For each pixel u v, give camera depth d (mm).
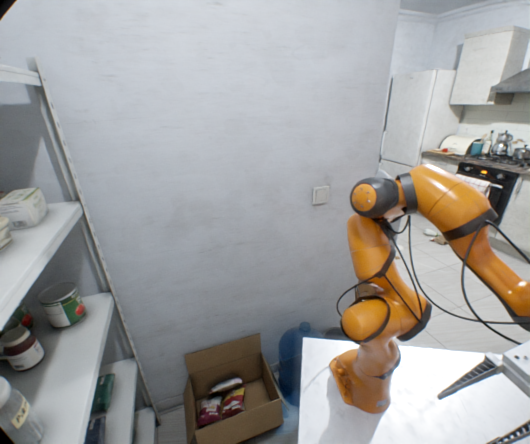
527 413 781
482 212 526
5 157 774
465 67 3069
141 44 785
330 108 1080
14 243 580
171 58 825
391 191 617
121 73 796
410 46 3636
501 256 2793
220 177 1033
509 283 542
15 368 681
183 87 869
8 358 665
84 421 593
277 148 1069
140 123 866
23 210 636
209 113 928
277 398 1294
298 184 1169
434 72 3081
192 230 1079
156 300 1147
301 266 1366
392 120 3762
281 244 1266
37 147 793
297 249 1312
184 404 1344
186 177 988
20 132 765
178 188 993
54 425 572
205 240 1117
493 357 420
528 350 403
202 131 944
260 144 1038
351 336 672
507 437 342
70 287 842
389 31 1039
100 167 874
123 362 1133
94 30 735
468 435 739
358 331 654
